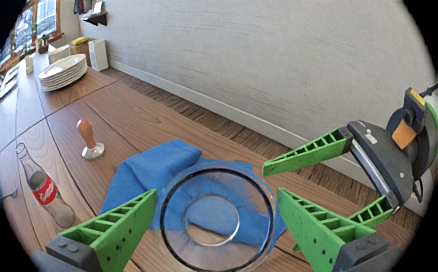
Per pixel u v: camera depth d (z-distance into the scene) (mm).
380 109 1010
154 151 445
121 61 2820
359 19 857
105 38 2894
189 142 480
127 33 2409
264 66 1465
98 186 364
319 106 1319
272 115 1616
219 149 464
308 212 93
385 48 820
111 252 67
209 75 1853
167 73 2229
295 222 104
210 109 2024
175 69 2113
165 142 478
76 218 296
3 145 416
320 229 74
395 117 192
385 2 645
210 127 1820
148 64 2391
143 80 2596
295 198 122
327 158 202
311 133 1451
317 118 1368
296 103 1431
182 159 393
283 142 1641
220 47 1633
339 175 1368
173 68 2126
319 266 66
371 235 54
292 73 1347
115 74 2830
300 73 1308
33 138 465
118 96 657
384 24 744
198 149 436
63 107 613
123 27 2413
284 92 1457
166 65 2179
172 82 2237
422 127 127
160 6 1824
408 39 647
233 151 459
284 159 189
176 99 2202
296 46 1234
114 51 2849
